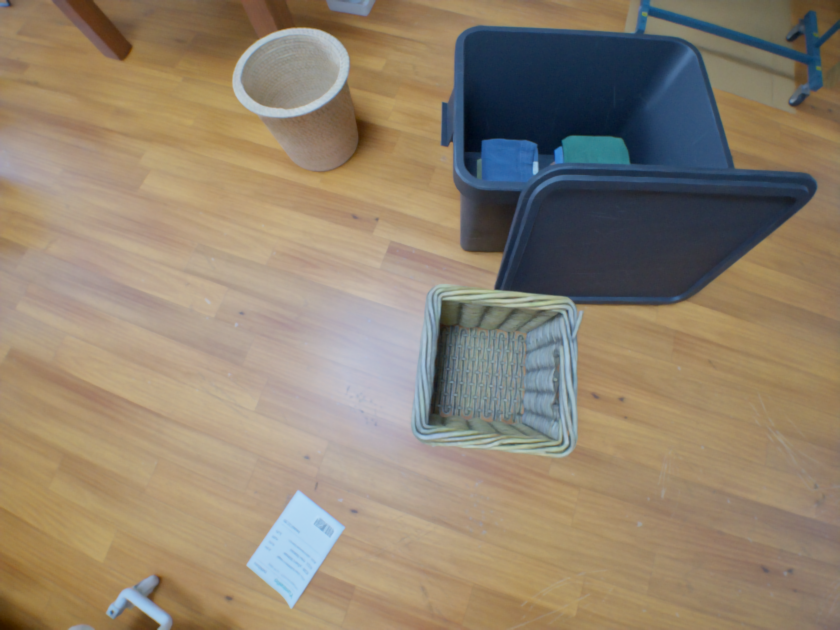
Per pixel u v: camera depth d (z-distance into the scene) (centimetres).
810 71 98.9
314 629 68.9
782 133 103.0
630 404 81.2
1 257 91.9
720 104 105.8
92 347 85.0
